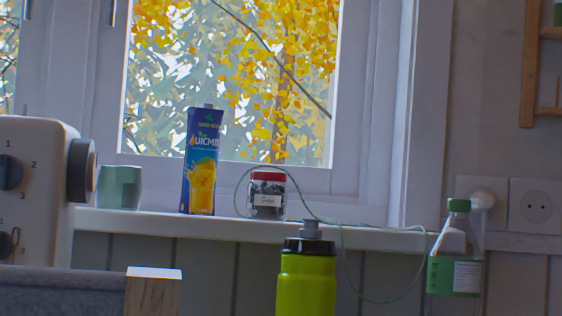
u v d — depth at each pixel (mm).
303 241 1318
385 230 1457
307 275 1313
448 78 1651
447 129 1659
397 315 1640
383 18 1785
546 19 1676
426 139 1644
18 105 1778
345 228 1453
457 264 1304
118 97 1787
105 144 1782
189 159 1599
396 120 1743
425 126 1645
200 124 1595
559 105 1670
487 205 1608
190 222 1442
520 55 1671
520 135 1664
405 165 1653
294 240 1324
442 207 1652
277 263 1634
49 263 1193
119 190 1747
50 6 1769
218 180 1788
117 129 1784
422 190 1640
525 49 1660
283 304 1319
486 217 1614
